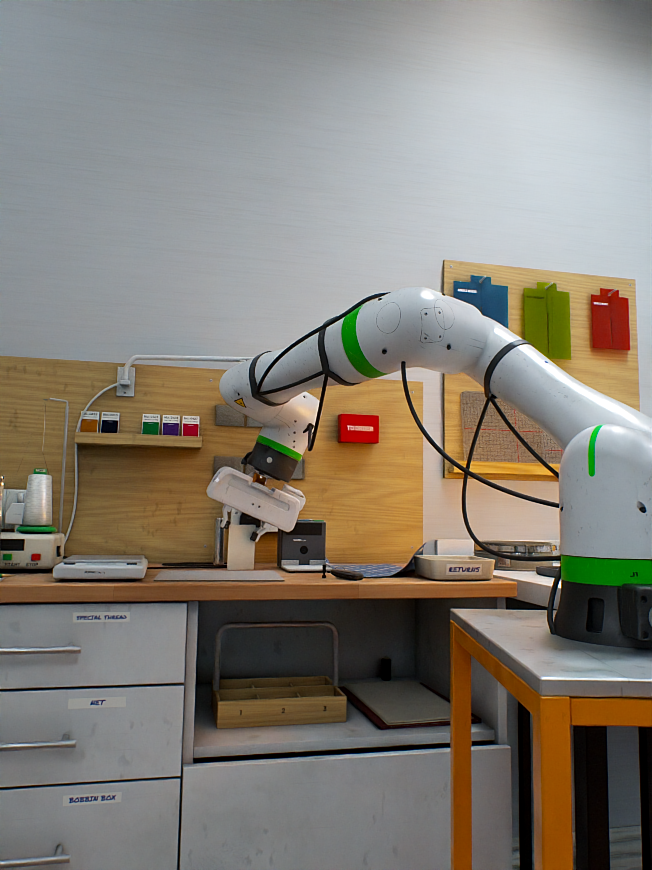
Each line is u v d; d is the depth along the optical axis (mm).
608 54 2096
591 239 2013
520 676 667
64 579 1170
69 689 1119
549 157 2010
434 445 1013
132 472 1618
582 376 1943
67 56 1726
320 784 1190
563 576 835
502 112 1991
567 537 825
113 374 1632
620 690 605
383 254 1861
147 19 1783
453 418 1842
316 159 1847
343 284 1827
